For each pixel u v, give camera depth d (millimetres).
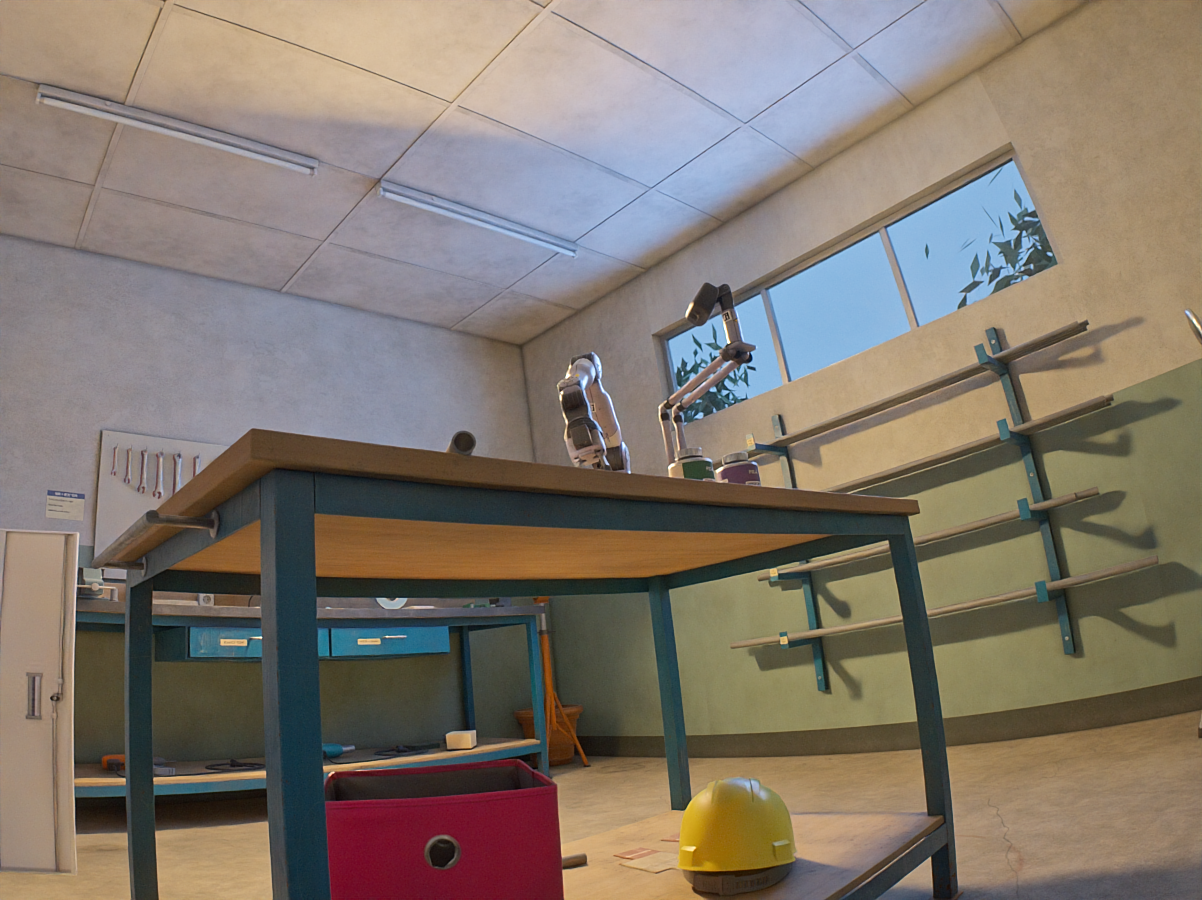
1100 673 2060
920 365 2923
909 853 1040
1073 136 2403
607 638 4208
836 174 3393
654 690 3847
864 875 961
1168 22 2032
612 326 4604
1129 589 2038
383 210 3698
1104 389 2238
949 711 2527
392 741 3776
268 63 2712
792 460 3408
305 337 4380
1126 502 2107
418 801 755
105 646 3177
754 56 2784
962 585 2605
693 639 3704
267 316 4286
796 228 3565
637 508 934
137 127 2855
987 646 2461
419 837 742
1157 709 1846
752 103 3054
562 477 855
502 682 4280
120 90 2745
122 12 2386
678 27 2643
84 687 3055
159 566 1023
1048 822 1310
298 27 2559
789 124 3186
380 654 3198
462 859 737
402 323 4819
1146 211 2139
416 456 755
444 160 3360
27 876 1713
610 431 1686
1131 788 1308
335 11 2505
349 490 720
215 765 2999
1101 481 2202
